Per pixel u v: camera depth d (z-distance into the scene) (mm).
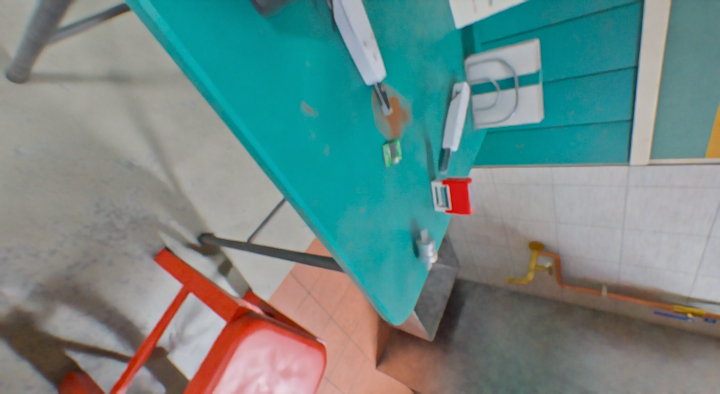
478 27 834
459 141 592
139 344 791
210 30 219
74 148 682
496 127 1012
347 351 1445
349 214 345
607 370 1227
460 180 472
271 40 258
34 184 636
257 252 690
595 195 1011
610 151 884
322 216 312
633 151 845
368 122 366
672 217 933
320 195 309
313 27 294
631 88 756
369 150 370
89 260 709
